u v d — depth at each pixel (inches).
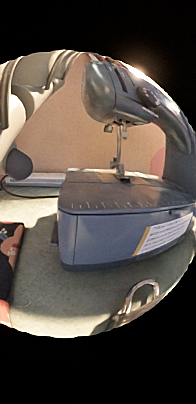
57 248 5.70
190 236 3.39
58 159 17.30
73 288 3.43
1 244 5.07
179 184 5.28
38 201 10.90
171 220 2.71
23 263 4.57
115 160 6.24
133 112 3.02
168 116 2.49
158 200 2.99
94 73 2.20
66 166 17.66
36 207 9.83
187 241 3.26
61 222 2.98
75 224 2.79
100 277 3.85
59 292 3.24
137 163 16.60
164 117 2.92
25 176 3.83
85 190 3.79
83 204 2.89
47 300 2.80
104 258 3.32
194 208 2.46
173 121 2.52
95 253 3.21
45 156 17.19
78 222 2.76
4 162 3.14
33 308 2.27
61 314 2.10
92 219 2.72
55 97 13.22
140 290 2.41
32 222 7.82
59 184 14.29
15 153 3.35
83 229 2.84
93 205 2.84
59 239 3.36
